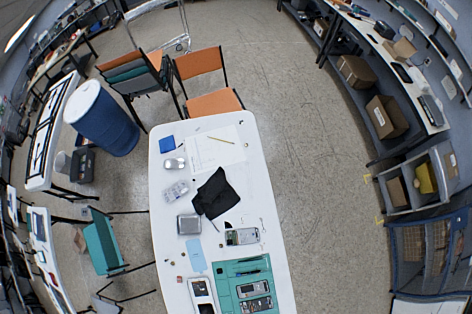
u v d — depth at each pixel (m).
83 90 1.060
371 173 1.606
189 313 0.570
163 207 0.757
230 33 2.432
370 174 1.601
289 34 2.477
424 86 0.892
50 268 0.489
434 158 0.763
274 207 0.772
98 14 2.513
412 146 1.391
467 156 0.594
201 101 1.332
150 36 2.477
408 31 0.989
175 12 2.849
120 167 1.577
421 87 0.931
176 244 0.697
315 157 1.662
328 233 1.390
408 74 1.008
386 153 1.310
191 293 0.610
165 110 1.839
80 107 0.978
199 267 0.662
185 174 0.820
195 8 2.888
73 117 0.953
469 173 0.551
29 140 1.681
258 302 0.599
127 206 1.435
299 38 2.444
